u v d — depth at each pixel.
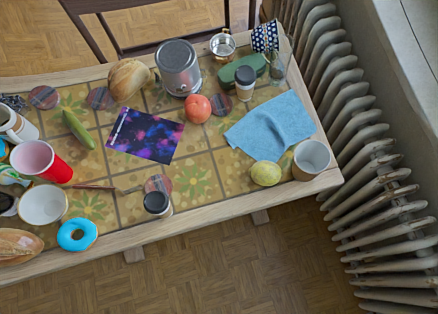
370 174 0.925
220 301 1.426
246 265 1.472
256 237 1.509
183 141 0.923
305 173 0.795
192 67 0.857
